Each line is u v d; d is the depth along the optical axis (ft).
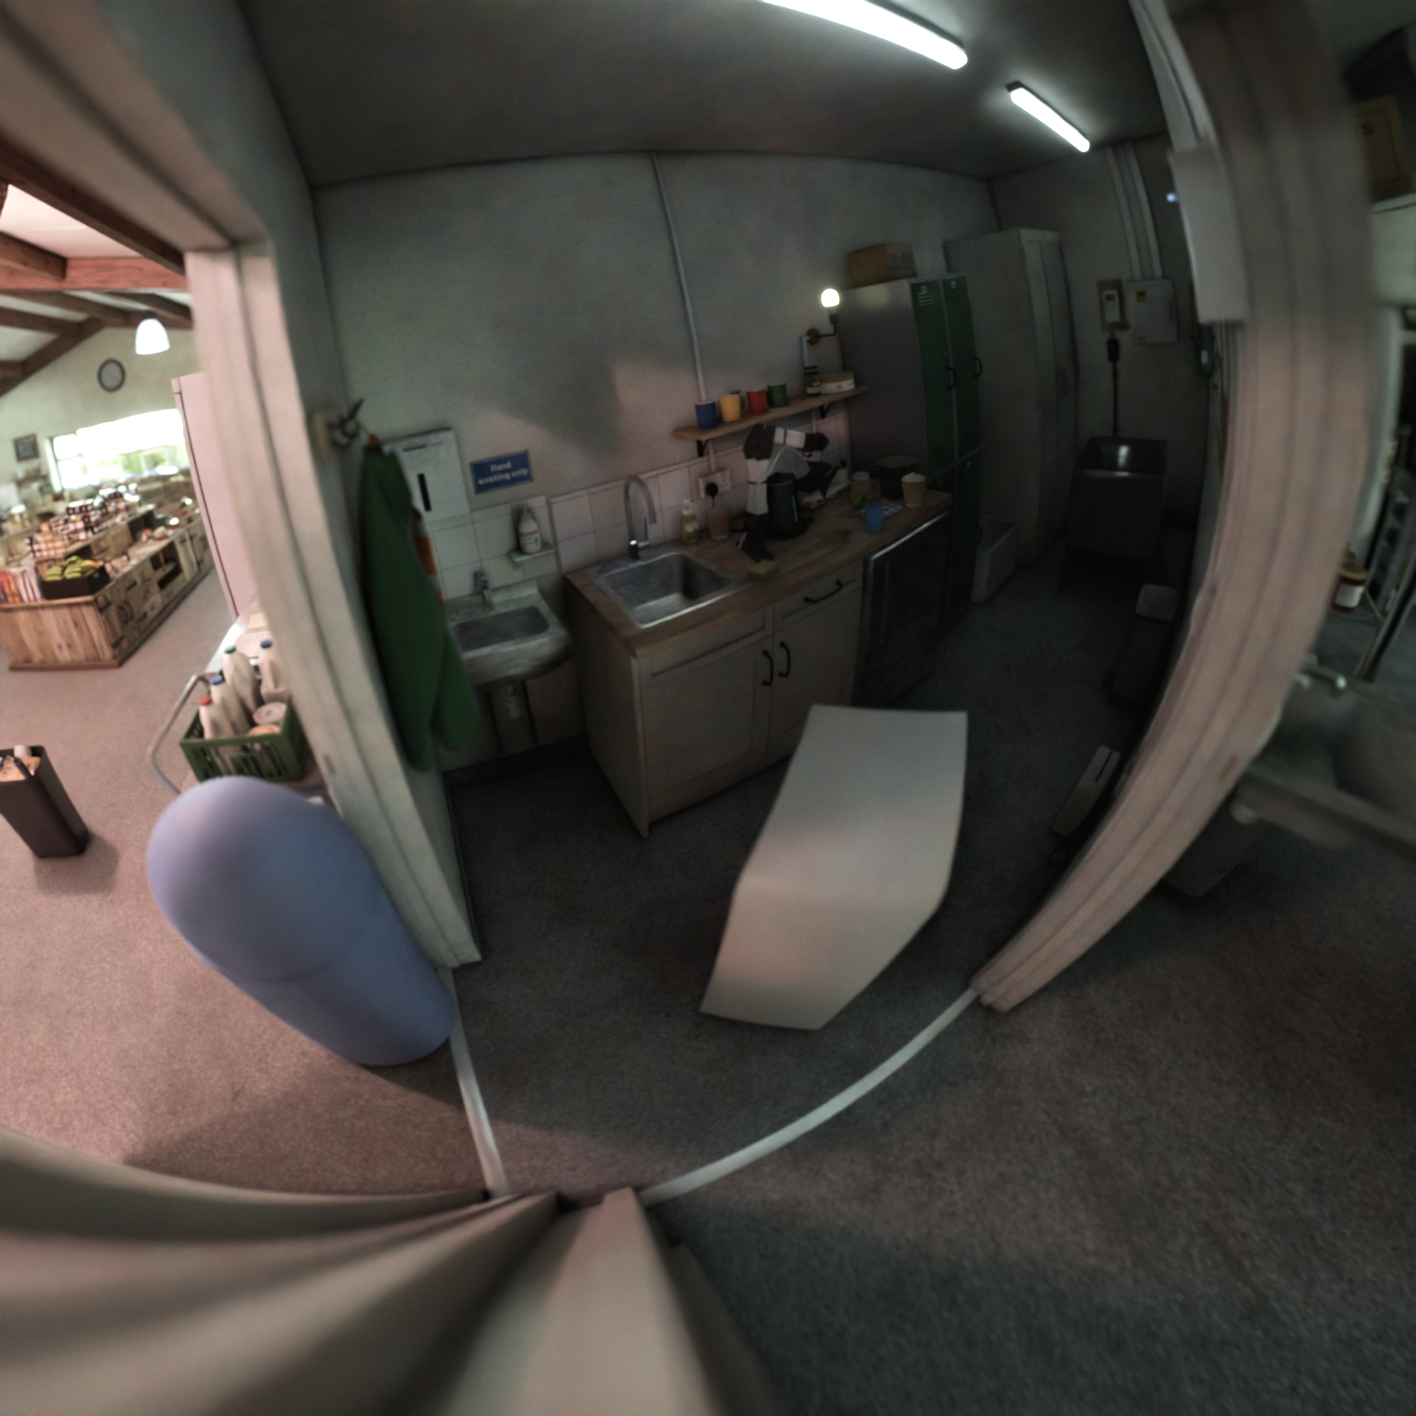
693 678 4.380
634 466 6.234
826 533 5.191
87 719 7.773
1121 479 3.506
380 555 3.288
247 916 1.662
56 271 11.513
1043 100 3.290
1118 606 3.154
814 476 5.530
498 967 3.003
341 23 2.795
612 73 4.033
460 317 5.830
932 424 5.439
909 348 5.476
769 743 4.630
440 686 3.330
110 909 3.185
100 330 23.983
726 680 4.484
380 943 2.102
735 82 4.285
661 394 6.269
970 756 3.279
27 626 9.786
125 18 0.910
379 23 2.888
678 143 5.944
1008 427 6.446
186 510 17.868
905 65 3.560
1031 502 5.907
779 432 5.280
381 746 2.917
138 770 6.348
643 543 5.988
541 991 2.619
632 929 3.191
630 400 6.199
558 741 6.208
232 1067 1.264
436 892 3.016
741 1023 1.547
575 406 6.082
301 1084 1.257
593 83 4.198
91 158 1.369
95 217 6.987
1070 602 4.270
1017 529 5.944
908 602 4.791
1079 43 1.654
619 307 6.144
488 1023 2.272
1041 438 5.668
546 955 3.080
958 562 5.733
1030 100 3.181
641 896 3.600
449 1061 1.781
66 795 4.552
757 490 5.232
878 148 6.285
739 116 5.153
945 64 3.330
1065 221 5.798
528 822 5.098
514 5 2.922
